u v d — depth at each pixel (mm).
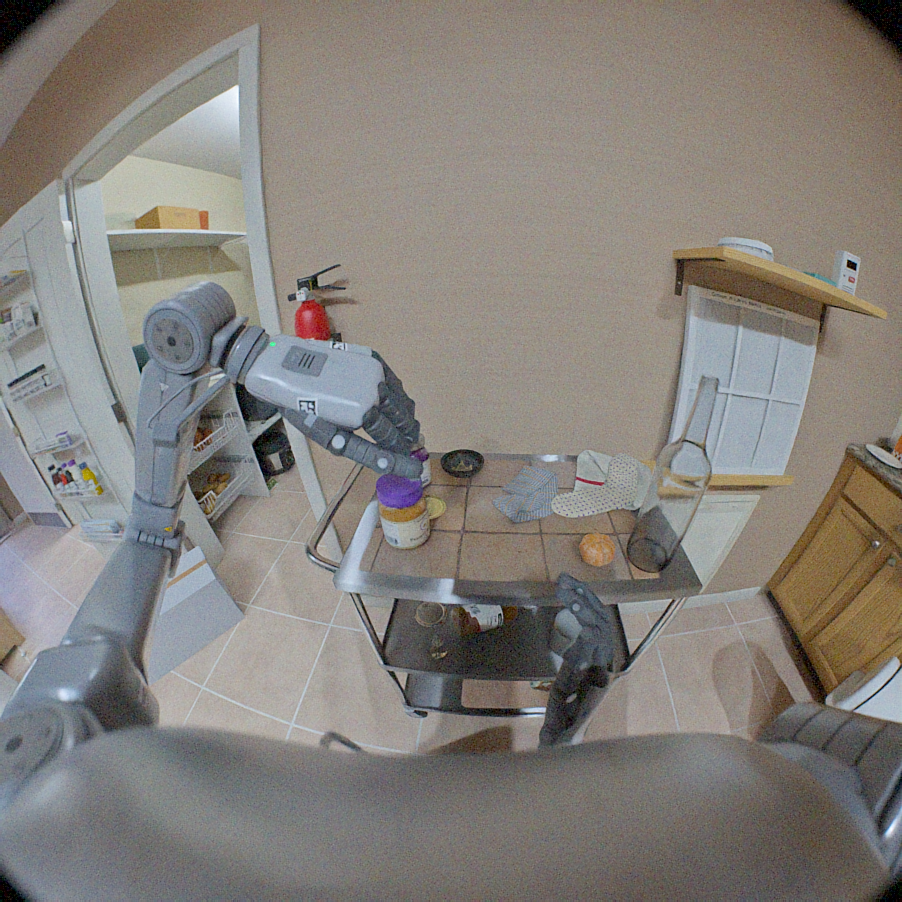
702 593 1138
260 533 1771
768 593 1110
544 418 809
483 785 67
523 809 54
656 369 695
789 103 227
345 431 309
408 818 52
